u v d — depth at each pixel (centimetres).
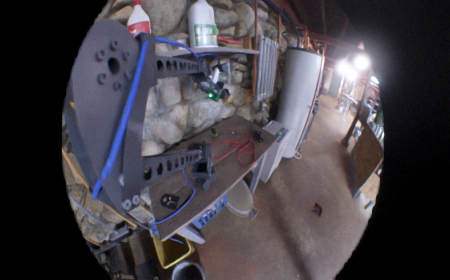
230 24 58.0
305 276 39.9
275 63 89.4
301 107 100.2
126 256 52.5
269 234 81.8
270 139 69.6
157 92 54.1
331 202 84.3
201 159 39.4
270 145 65.1
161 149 65.8
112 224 51.5
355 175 93.6
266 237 80.2
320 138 182.1
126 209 5.2
